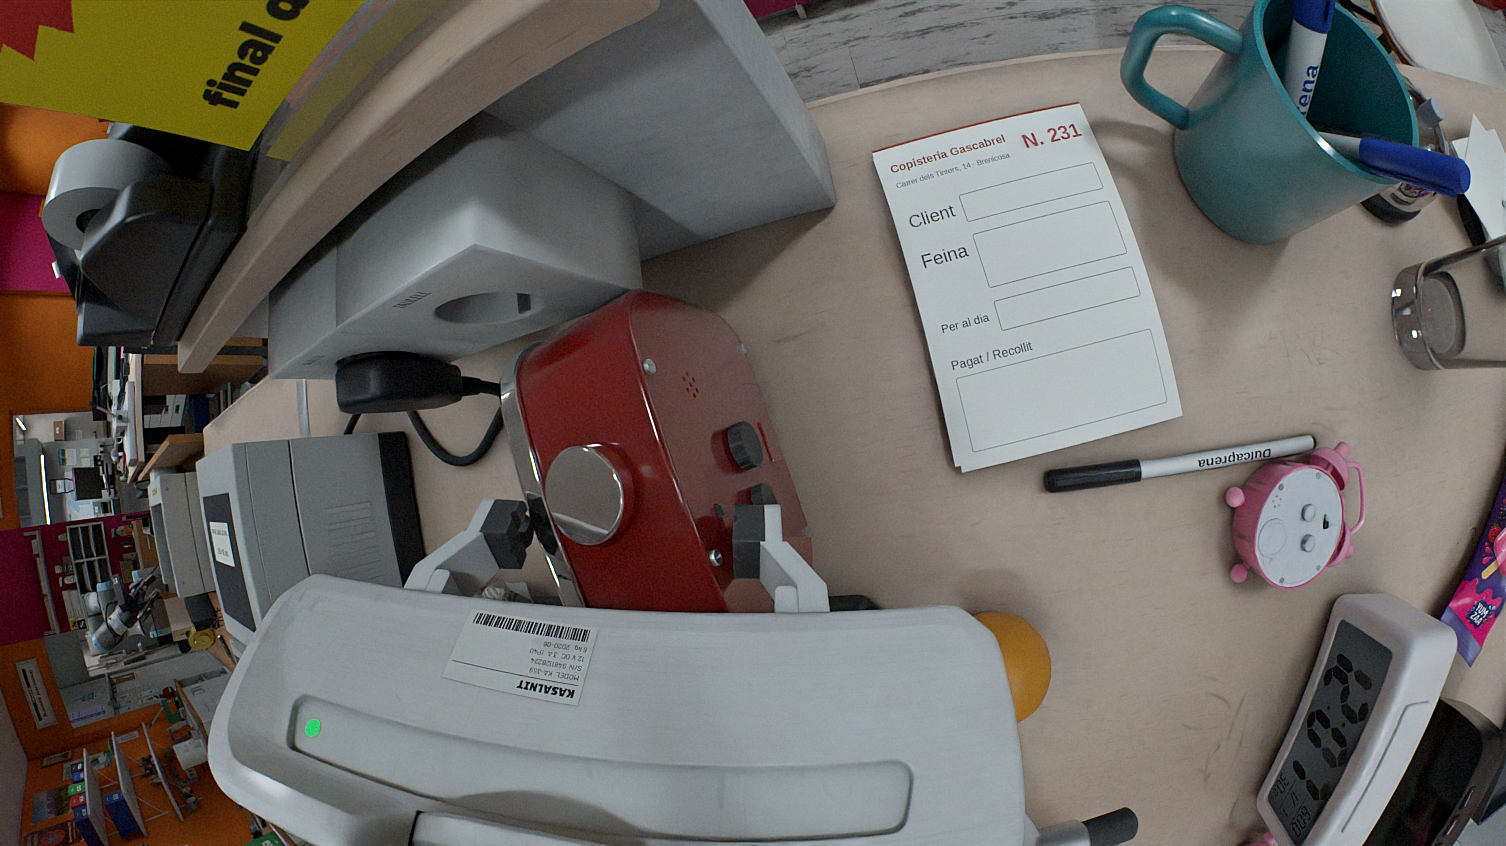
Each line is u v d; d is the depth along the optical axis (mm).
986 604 223
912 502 234
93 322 110
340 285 143
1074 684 208
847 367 242
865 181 234
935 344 218
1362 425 147
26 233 1220
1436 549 121
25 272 1287
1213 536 183
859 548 243
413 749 85
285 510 251
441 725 89
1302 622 161
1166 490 192
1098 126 192
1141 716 194
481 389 252
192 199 92
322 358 168
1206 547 184
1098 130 192
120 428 1377
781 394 253
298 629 100
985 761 86
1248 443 175
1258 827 158
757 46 141
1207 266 179
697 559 148
